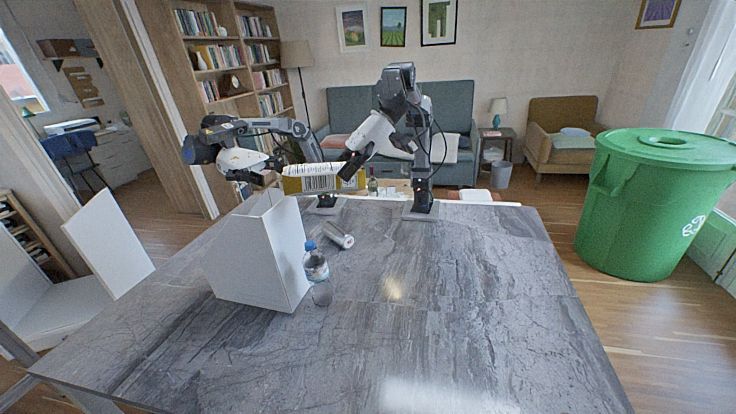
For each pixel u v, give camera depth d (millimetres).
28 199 1808
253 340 709
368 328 715
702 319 1601
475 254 929
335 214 1211
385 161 3190
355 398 574
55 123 3820
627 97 2808
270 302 773
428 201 1146
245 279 753
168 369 658
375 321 732
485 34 3159
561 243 2269
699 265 1940
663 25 2345
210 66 2606
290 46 3290
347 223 1153
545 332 669
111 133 3902
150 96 2565
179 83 2445
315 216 1221
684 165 1438
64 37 3870
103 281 1589
